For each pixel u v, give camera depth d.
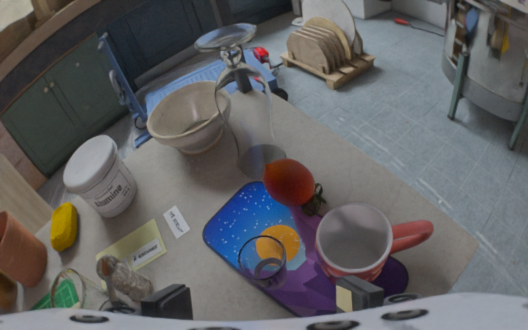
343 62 1.826
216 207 0.423
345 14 1.605
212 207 0.424
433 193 1.226
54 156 1.876
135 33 2.099
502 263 0.913
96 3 0.227
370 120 1.596
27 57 0.206
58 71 1.563
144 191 0.473
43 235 0.460
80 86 1.755
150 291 0.351
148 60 2.325
